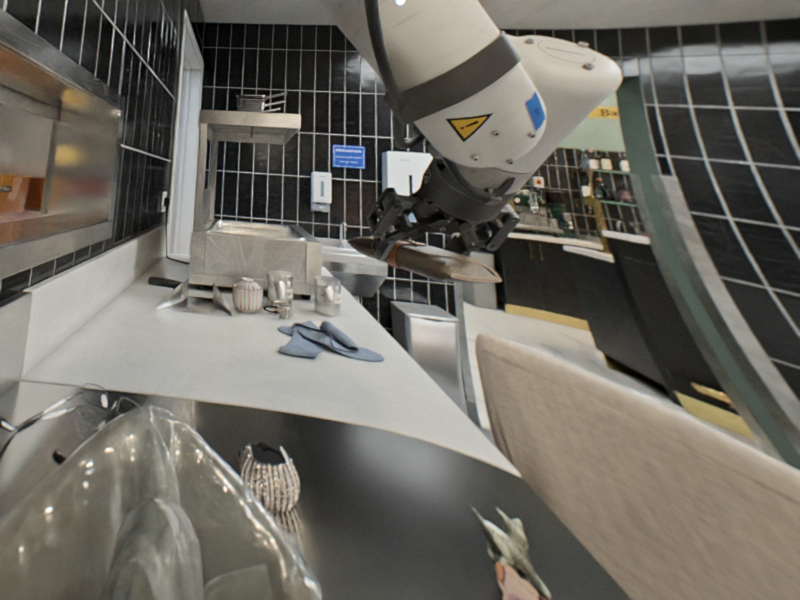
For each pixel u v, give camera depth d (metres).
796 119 3.016
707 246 2.920
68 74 0.894
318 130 3.228
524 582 0.401
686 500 0.808
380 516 0.530
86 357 0.847
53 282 0.850
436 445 0.669
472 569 0.515
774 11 3.009
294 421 0.671
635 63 3.117
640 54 3.125
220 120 1.506
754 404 2.880
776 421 2.842
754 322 2.862
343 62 3.301
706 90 3.063
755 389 2.856
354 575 0.469
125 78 1.342
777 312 2.868
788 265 2.900
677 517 0.815
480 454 0.678
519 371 0.876
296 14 3.195
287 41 3.373
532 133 0.324
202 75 3.353
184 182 3.204
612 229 6.137
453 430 0.716
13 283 0.748
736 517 0.794
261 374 0.822
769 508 0.782
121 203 1.367
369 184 3.127
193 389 0.745
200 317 1.142
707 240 2.925
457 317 2.926
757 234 2.925
